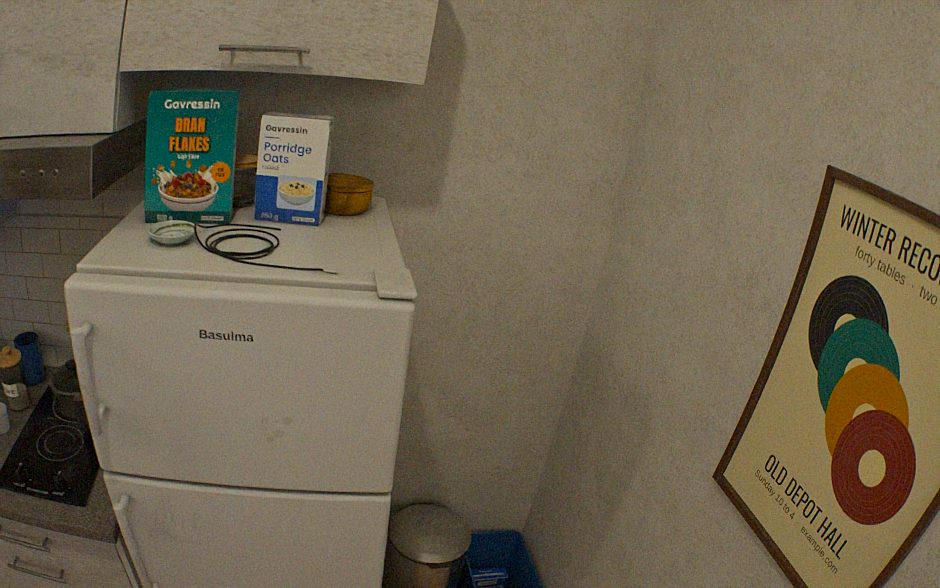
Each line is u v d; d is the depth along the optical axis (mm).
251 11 882
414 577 1661
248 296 799
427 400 1720
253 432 896
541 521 1918
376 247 1051
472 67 1332
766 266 979
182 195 986
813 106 837
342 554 1063
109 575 1036
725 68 1085
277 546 1022
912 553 550
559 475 1817
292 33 919
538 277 1621
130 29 830
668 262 1315
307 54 943
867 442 687
